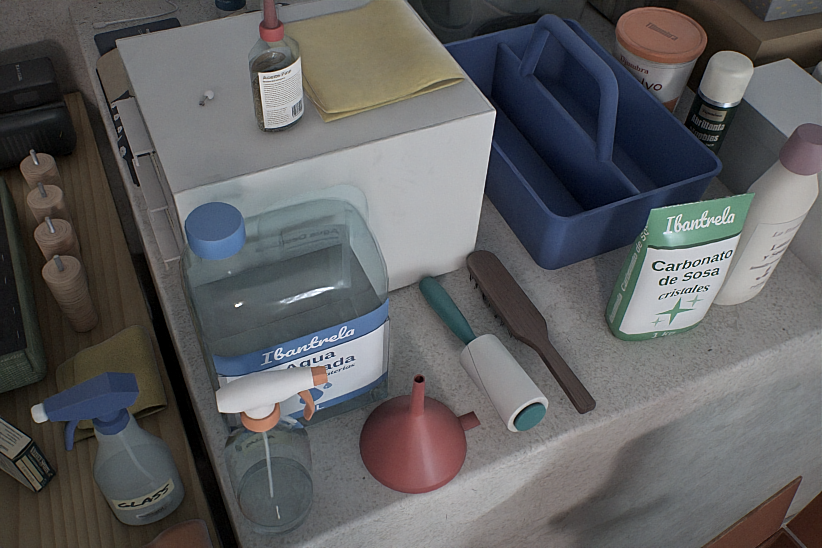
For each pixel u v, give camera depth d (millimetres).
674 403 937
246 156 772
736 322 983
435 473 816
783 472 1466
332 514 802
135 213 1069
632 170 1154
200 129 795
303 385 645
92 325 1138
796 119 1035
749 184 1100
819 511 853
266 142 786
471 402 894
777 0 1134
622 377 924
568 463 931
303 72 843
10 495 978
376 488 822
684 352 950
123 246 1251
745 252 922
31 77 1272
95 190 1329
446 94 848
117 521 962
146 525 961
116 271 1217
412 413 798
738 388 998
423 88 849
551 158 1134
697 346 957
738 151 1101
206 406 877
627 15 1195
